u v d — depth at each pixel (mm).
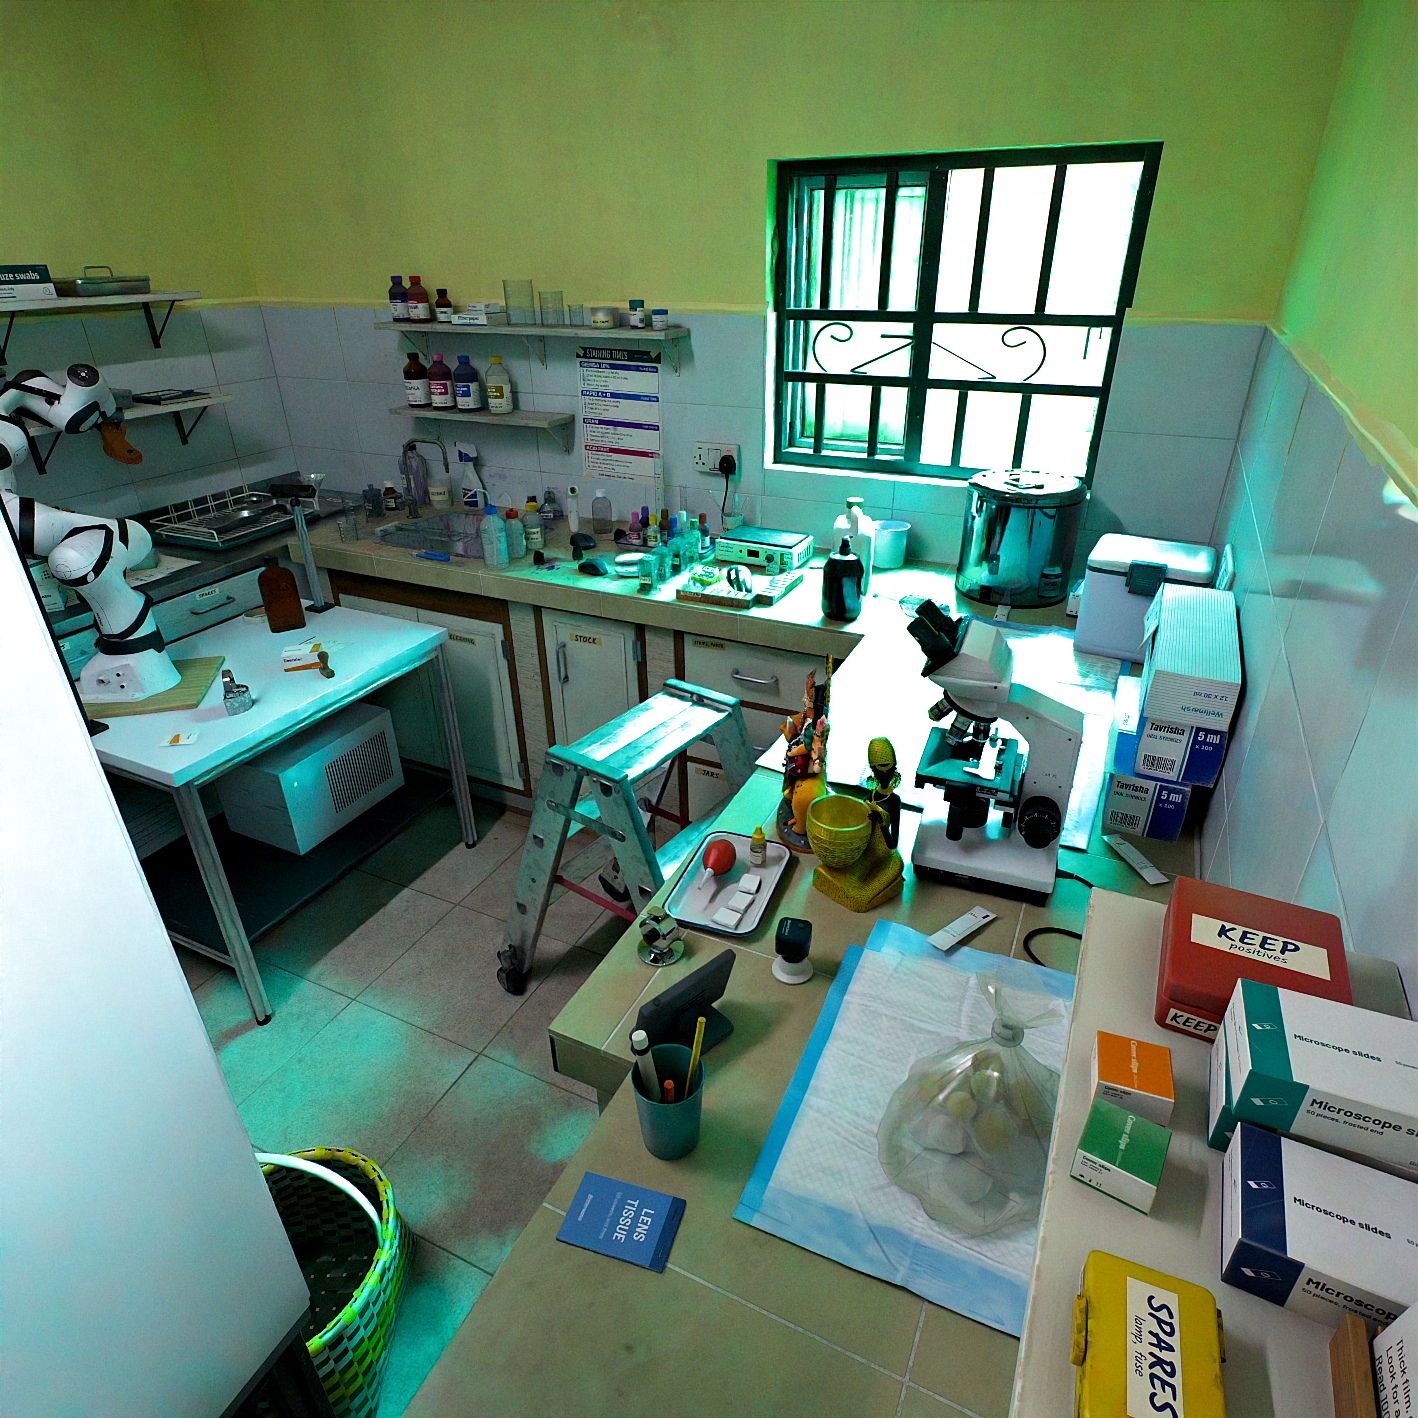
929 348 2376
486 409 2940
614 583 2410
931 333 2357
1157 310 2066
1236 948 486
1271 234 1919
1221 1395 311
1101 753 1580
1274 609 1156
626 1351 742
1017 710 1158
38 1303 609
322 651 2195
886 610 2211
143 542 2059
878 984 1091
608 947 2417
